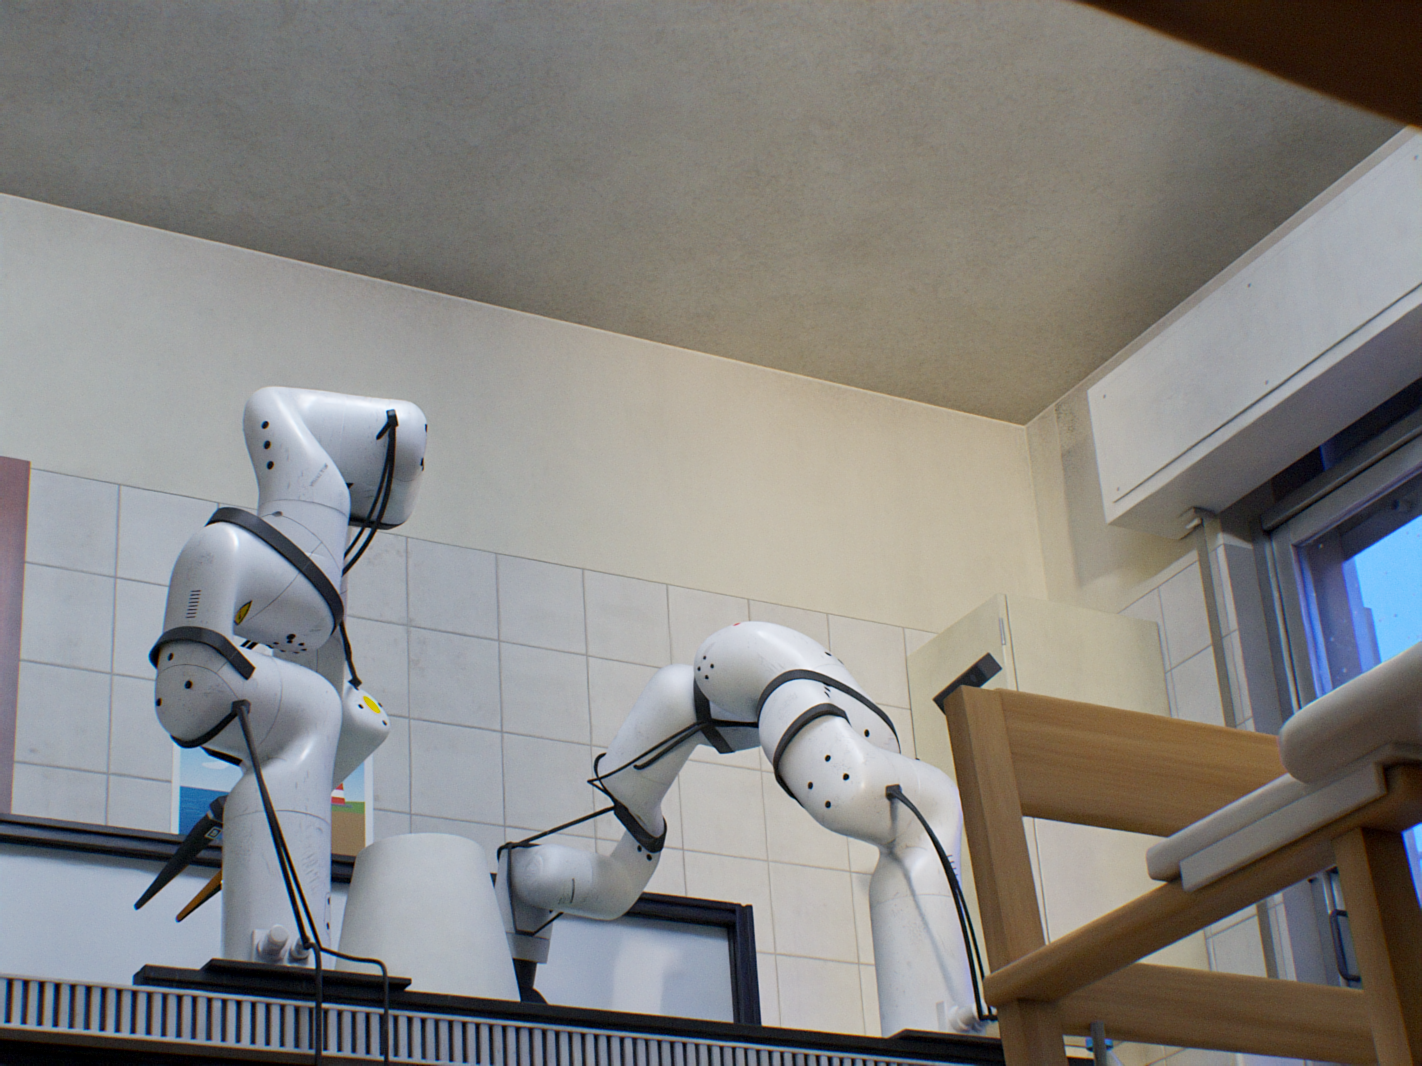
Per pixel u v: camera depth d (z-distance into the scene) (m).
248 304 4.118
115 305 4.001
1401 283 3.767
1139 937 1.539
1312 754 1.368
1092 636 4.297
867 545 4.523
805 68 3.829
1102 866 4.103
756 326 4.459
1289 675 4.171
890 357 4.576
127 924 3.420
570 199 4.091
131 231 4.070
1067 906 4.036
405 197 4.060
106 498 3.856
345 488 2.495
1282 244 4.024
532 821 3.974
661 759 3.028
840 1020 4.091
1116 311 4.484
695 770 4.156
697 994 3.789
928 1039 2.534
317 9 3.644
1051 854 4.064
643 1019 2.399
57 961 3.354
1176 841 1.496
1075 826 4.111
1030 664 4.207
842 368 4.600
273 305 4.140
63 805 3.626
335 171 3.988
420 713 3.959
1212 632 4.198
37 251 3.974
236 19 3.653
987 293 4.408
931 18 3.742
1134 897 4.108
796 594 4.403
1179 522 4.283
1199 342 4.154
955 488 4.678
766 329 4.469
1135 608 4.444
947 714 1.751
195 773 3.739
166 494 3.907
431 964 2.774
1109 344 4.581
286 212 4.077
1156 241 4.296
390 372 4.194
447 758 3.949
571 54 3.767
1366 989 1.351
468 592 4.091
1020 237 4.262
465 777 3.950
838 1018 4.091
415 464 2.562
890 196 4.135
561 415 4.323
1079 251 4.309
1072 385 4.701
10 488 3.781
